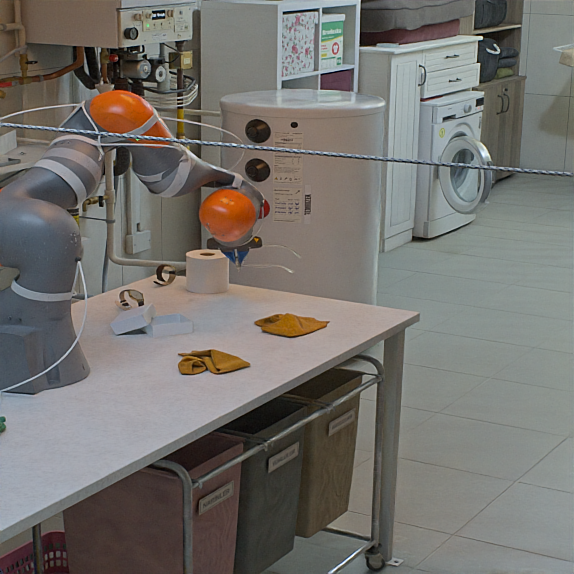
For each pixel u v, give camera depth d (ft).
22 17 18.016
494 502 13.663
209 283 12.180
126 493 9.698
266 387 9.819
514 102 29.821
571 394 16.776
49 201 9.954
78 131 6.036
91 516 9.926
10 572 11.497
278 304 11.907
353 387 11.455
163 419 9.178
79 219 19.915
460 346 18.598
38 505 7.830
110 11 17.339
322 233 17.031
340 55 22.331
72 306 11.781
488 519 13.277
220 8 20.874
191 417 9.220
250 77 20.955
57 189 9.918
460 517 13.316
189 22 18.600
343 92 17.998
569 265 22.977
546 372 17.575
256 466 10.332
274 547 10.872
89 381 9.905
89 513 9.927
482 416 16.007
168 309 11.722
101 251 20.490
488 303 20.674
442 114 23.933
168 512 9.579
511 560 12.438
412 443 15.166
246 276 17.420
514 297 21.015
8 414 9.239
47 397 9.570
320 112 16.526
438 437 15.348
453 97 24.524
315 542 12.753
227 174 11.049
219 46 21.064
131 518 9.741
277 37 20.549
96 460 8.481
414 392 16.787
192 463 10.371
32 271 9.538
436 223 24.606
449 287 21.542
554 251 23.929
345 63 22.790
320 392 11.833
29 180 9.847
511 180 30.311
